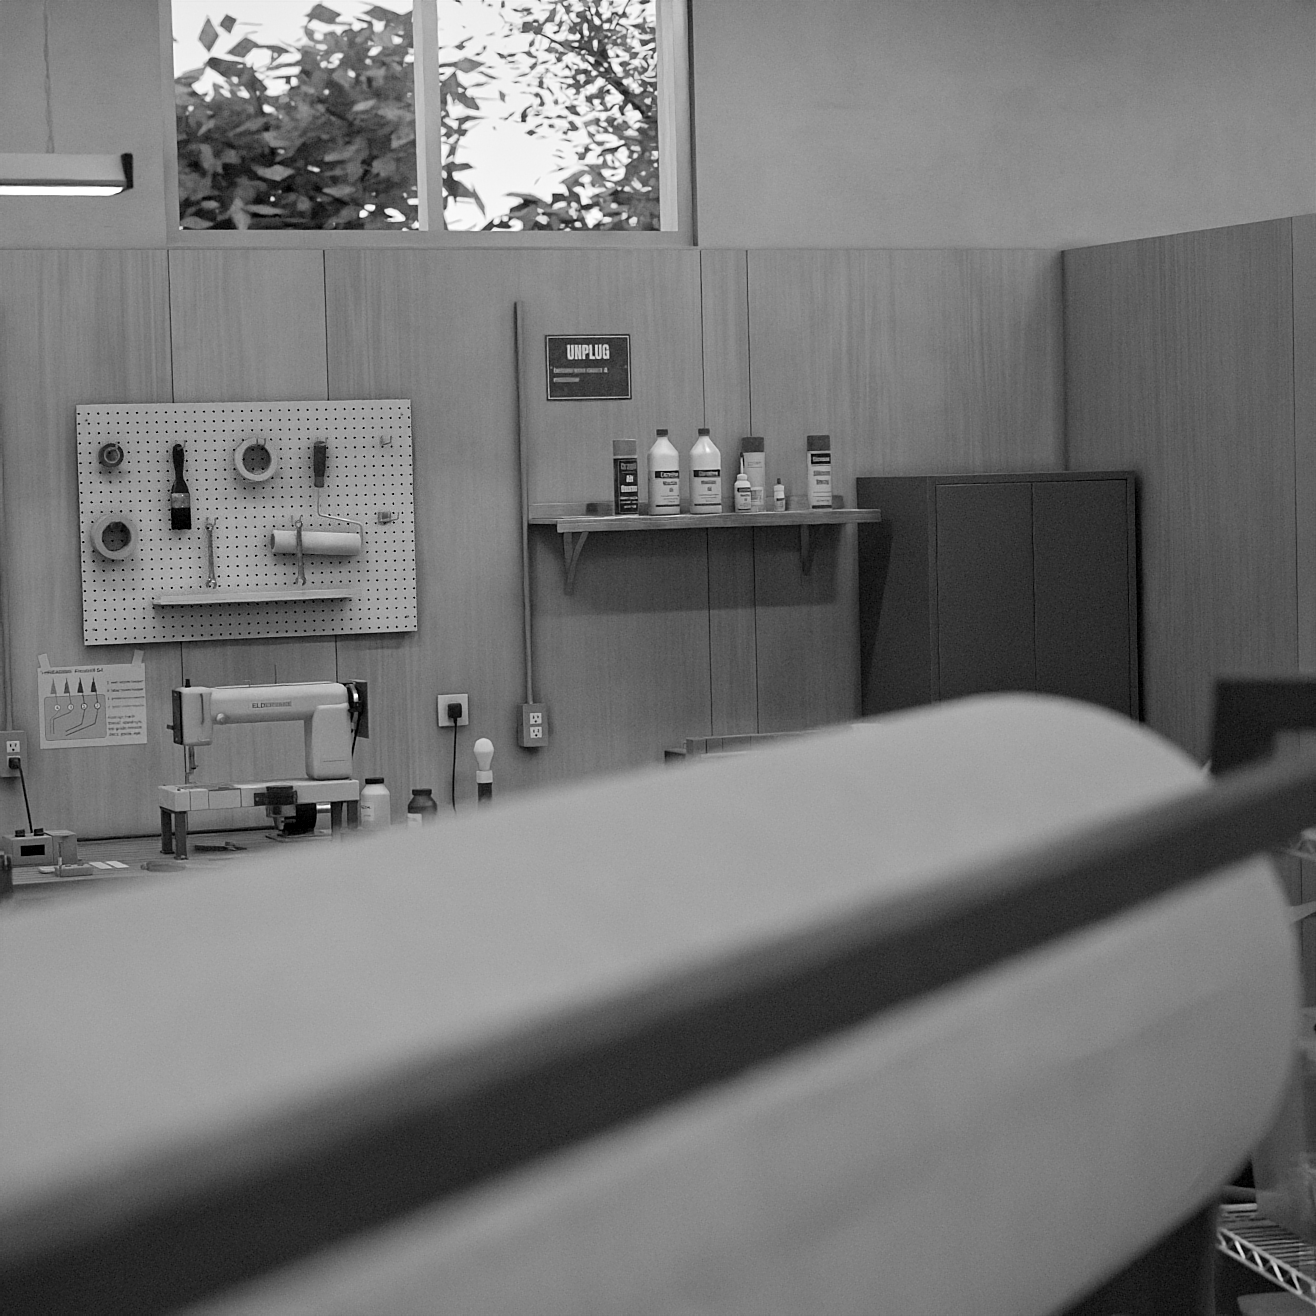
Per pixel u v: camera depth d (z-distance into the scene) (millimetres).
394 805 9017
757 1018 833
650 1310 1019
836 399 9445
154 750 8769
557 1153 734
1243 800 1237
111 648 8716
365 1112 664
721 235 9308
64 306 8633
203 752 8818
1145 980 1492
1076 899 1060
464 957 1046
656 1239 1031
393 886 1081
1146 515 9301
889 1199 1196
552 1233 978
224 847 8480
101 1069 867
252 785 8409
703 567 9318
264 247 8832
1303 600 8581
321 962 992
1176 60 9813
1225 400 8889
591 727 9216
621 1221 1014
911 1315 1229
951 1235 1254
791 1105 1143
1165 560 9216
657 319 9236
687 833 1257
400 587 8972
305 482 8863
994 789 1504
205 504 8766
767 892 1238
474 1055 724
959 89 9558
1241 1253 4485
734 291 9317
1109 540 9272
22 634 8629
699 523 9036
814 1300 1133
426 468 9010
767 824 1308
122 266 8683
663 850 1225
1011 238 9640
